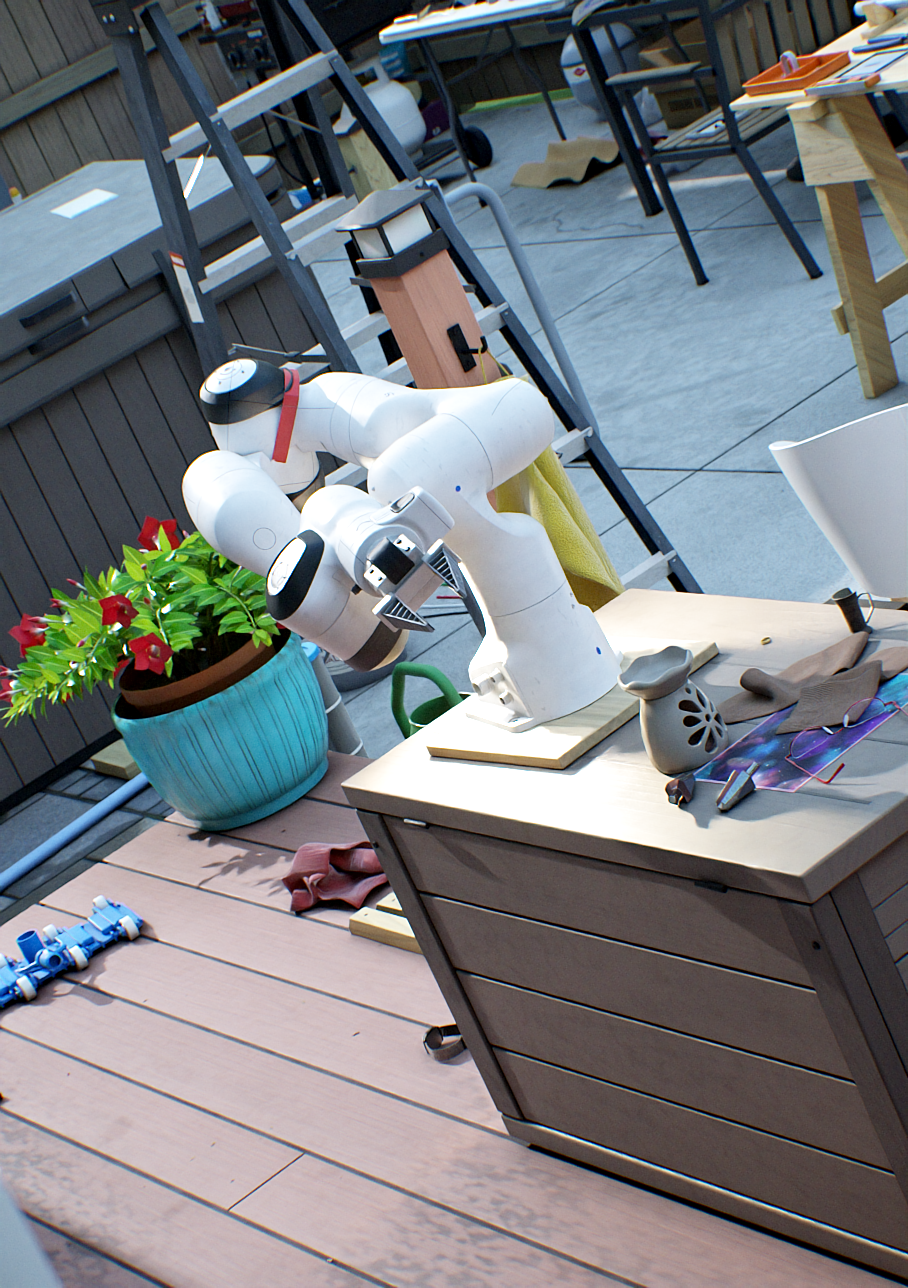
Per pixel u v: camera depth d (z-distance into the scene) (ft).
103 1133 15.360
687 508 24.781
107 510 25.177
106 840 23.369
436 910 12.892
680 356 28.846
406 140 40.420
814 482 16.947
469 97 44.720
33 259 25.845
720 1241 12.126
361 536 11.571
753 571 22.847
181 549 18.189
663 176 30.482
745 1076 11.483
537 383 21.003
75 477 25.019
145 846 18.799
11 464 24.711
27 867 23.388
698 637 12.780
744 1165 11.875
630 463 26.491
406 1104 14.284
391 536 11.541
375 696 23.797
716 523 24.160
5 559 24.736
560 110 42.249
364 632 11.885
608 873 11.497
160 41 20.290
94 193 27.306
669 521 24.674
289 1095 14.876
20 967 17.471
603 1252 12.409
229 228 25.390
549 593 12.352
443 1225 13.136
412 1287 12.781
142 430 25.296
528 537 12.284
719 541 23.753
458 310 14.782
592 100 40.009
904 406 16.369
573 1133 12.978
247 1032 15.734
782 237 31.225
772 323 28.570
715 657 12.499
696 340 29.112
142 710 18.352
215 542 12.443
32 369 24.630
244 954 16.661
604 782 11.804
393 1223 13.330
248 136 43.755
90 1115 15.615
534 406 12.288
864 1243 11.409
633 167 34.211
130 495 25.277
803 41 29.528
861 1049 10.669
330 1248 13.361
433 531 11.656
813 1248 11.823
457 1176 13.468
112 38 20.588
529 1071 13.002
